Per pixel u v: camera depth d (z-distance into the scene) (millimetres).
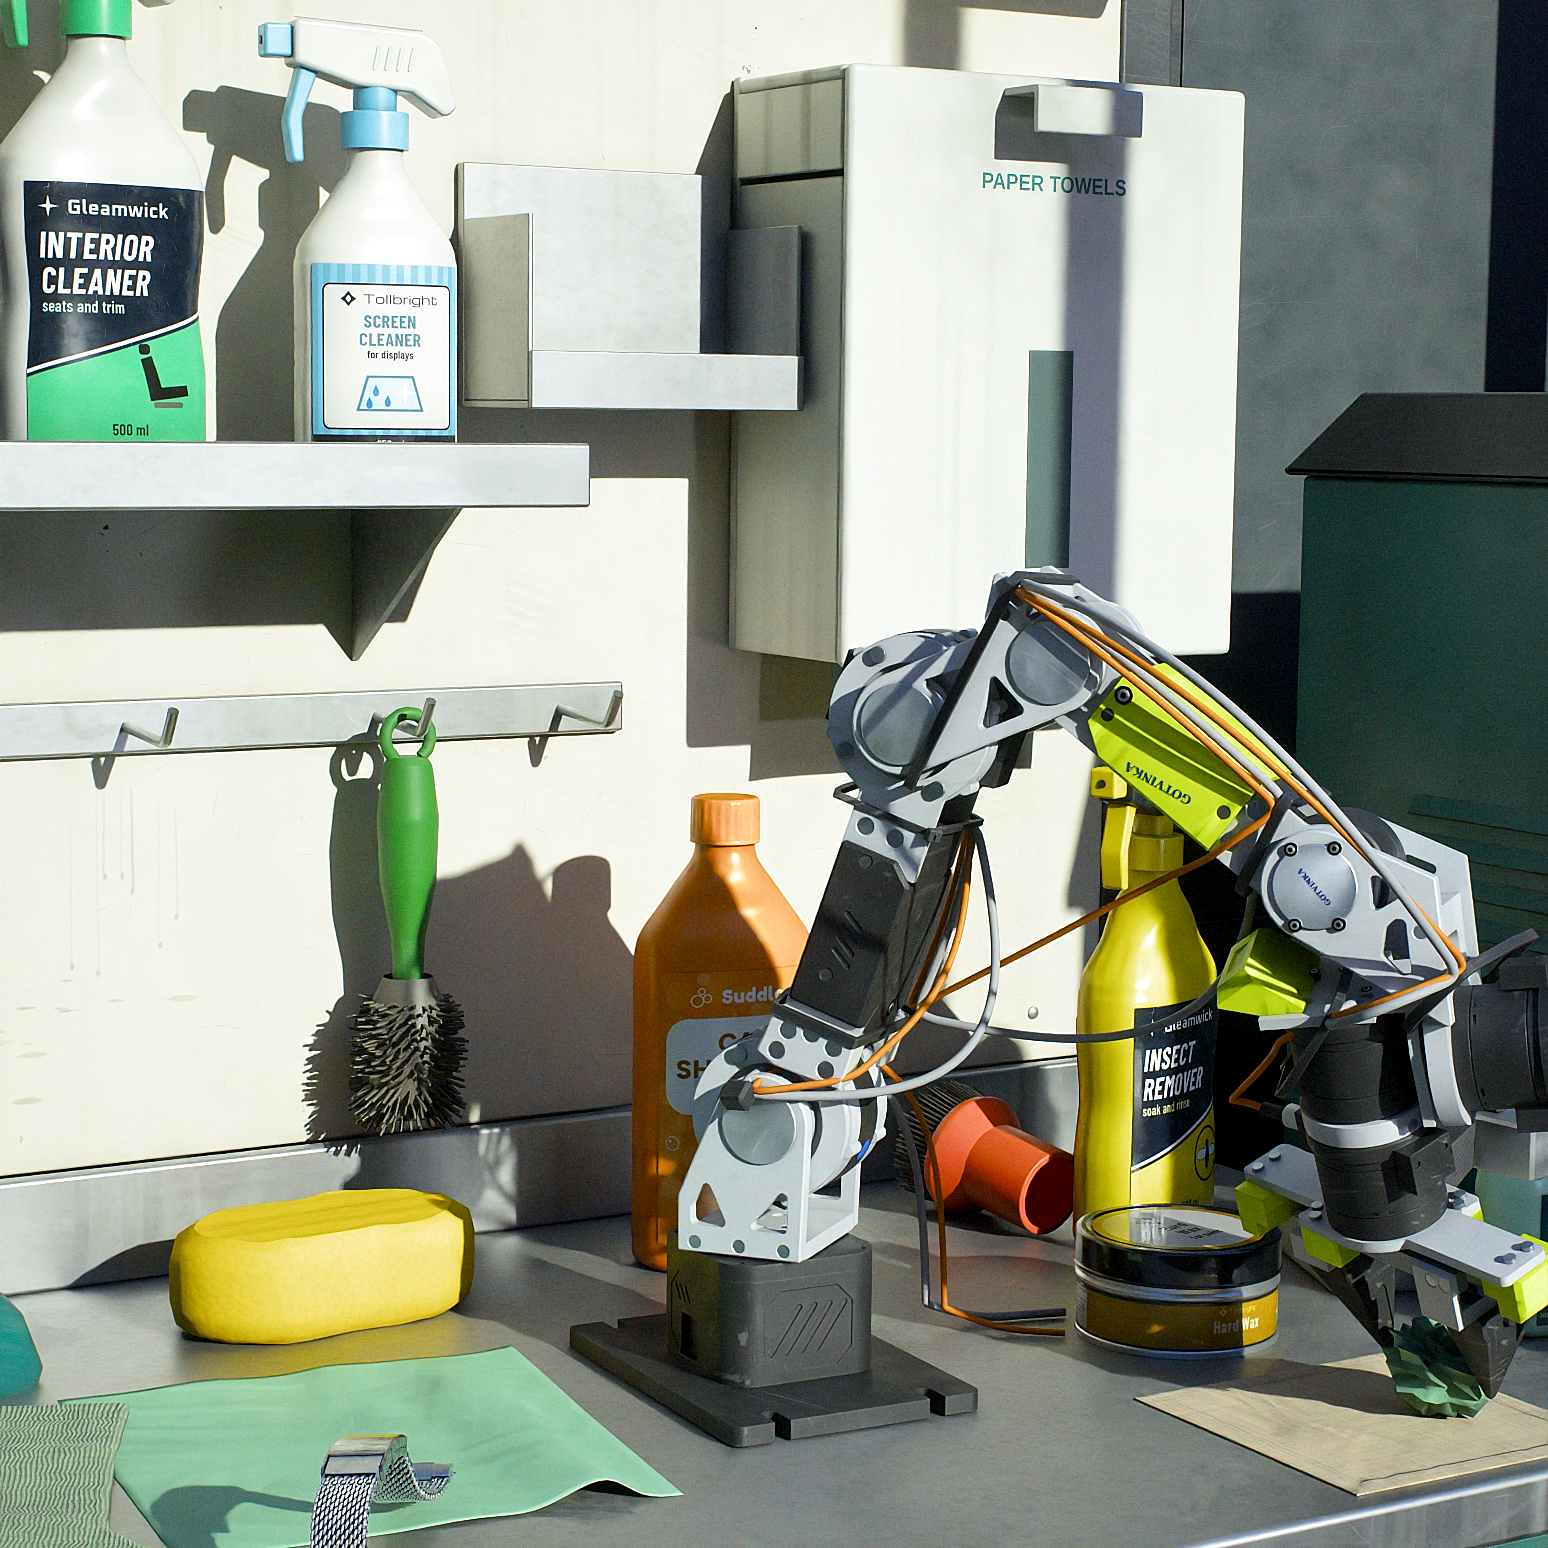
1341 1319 1668
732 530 1861
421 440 1649
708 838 1729
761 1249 1507
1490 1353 1447
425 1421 1477
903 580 1776
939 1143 1840
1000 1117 1852
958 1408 1500
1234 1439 1467
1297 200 2291
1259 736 1287
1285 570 2320
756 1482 1404
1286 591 2323
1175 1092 1793
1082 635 1414
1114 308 1830
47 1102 1693
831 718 1479
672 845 1869
